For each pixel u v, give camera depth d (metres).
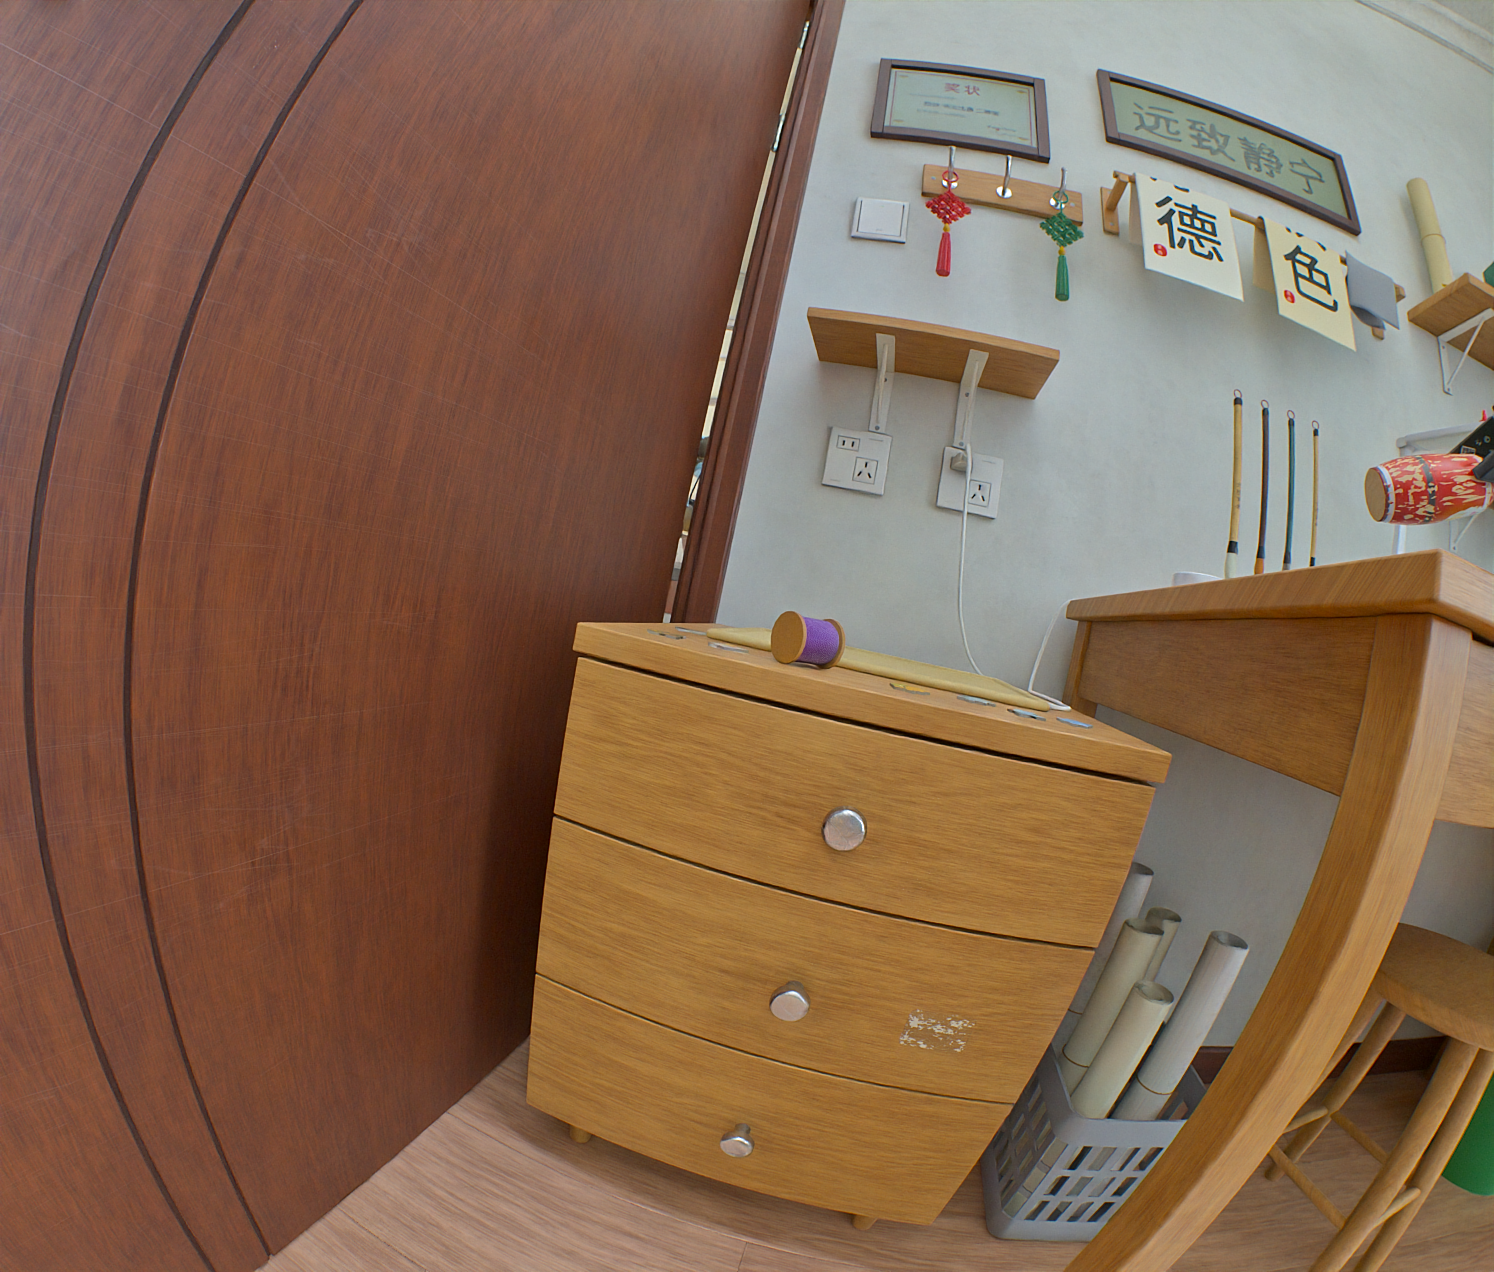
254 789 0.278
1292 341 0.599
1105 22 0.638
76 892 0.159
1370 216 0.510
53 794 0.152
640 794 0.427
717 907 0.412
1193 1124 0.181
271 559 0.273
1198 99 0.589
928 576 0.773
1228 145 0.591
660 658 0.423
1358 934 0.141
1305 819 0.599
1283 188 0.565
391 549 0.364
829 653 0.448
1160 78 0.621
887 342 0.686
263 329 0.227
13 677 0.133
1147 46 0.619
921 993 0.371
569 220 0.437
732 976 0.408
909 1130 0.367
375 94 0.221
